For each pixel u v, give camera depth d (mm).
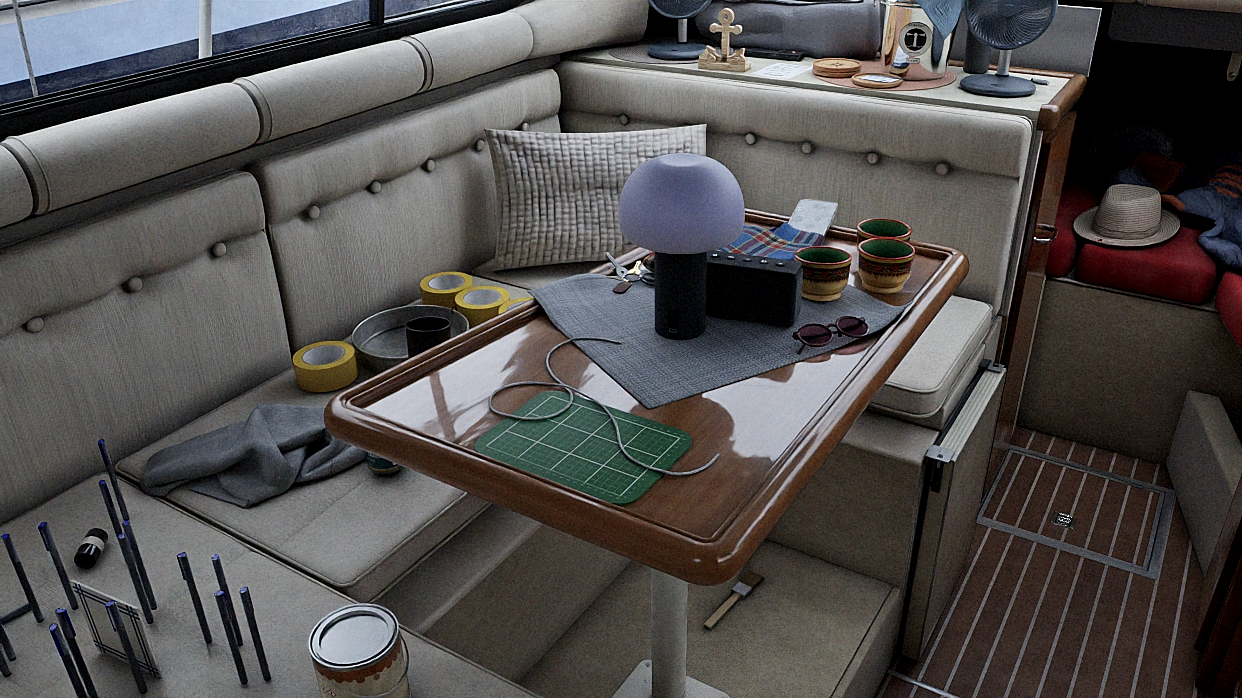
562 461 1189
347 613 1159
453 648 1570
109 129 1538
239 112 1716
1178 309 2532
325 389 1843
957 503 1988
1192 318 2522
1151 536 2457
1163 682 2038
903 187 2178
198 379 1796
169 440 1719
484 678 1224
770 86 2297
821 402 1304
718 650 1847
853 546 2005
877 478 1902
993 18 2120
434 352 1422
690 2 2480
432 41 2106
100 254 1579
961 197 2116
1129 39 2424
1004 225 2095
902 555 1946
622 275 1674
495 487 1147
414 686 1209
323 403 1814
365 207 2065
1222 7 2140
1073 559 2389
